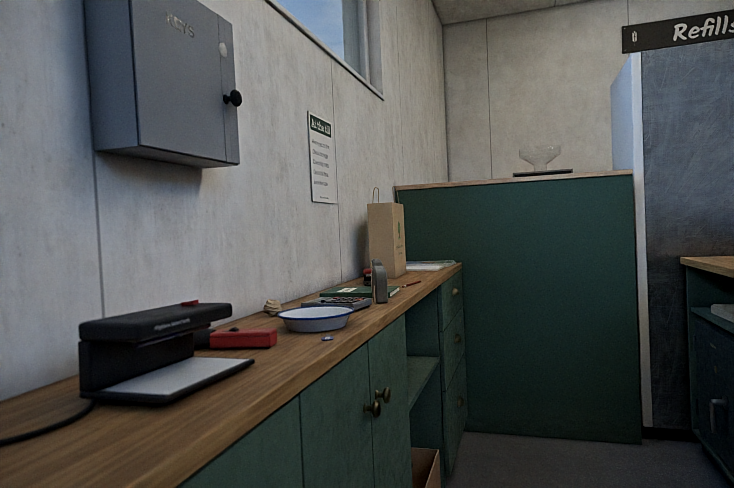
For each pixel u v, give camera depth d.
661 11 4.289
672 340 2.489
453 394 2.246
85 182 0.830
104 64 0.833
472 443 2.595
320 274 1.755
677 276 2.472
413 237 2.783
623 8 4.369
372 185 2.403
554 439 2.602
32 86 0.748
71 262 0.799
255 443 0.628
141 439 0.527
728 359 1.965
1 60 0.706
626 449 2.461
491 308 2.678
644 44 4.319
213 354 0.883
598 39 4.433
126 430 0.554
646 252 2.508
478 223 2.680
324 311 1.158
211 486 0.541
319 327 1.027
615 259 2.498
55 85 0.784
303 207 1.640
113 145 0.835
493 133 4.715
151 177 0.975
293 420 0.730
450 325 2.239
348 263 2.037
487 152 4.737
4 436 0.556
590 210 2.521
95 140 0.844
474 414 2.726
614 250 2.498
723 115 2.392
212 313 0.752
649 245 2.501
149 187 0.969
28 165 0.737
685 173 2.445
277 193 1.470
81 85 0.830
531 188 2.596
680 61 2.433
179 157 0.956
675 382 2.493
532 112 4.610
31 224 0.738
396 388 1.297
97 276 0.845
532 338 2.625
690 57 2.421
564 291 2.571
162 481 0.466
